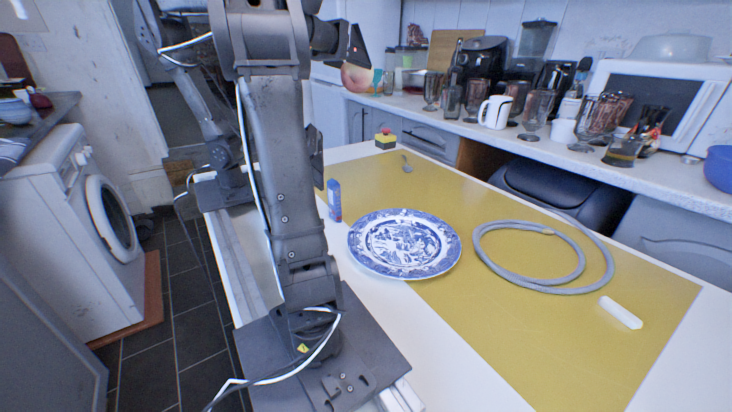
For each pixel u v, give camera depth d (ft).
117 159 6.561
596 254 2.083
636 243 2.696
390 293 1.738
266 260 1.975
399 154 3.798
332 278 1.046
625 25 3.651
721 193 2.244
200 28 17.351
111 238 3.907
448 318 1.587
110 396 3.613
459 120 4.112
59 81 5.525
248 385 1.067
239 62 0.844
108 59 5.766
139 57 14.630
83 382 2.853
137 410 3.484
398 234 2.214
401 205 2.646
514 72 4.414
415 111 4.569
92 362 3.116
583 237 2.260
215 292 5.094
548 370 1.346
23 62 5.043
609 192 3.098
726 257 2.241
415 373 1.326
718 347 1.464
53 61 5.370
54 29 5.208
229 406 3.537
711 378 1.328
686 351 1.442
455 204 2.677
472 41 4.671
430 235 2.208
